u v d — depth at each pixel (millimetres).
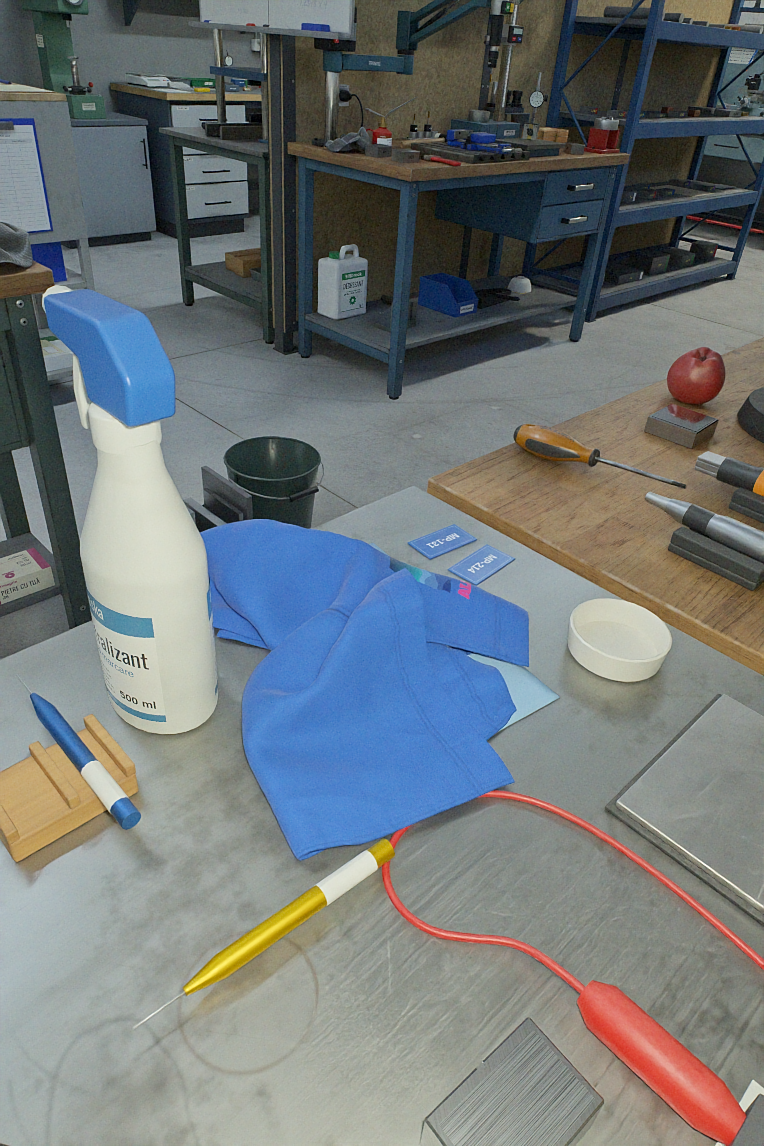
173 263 4619
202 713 467
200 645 440
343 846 410
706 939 380
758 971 368
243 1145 298
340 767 443
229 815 421
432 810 425
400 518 694
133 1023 331
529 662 542
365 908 382
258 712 450
